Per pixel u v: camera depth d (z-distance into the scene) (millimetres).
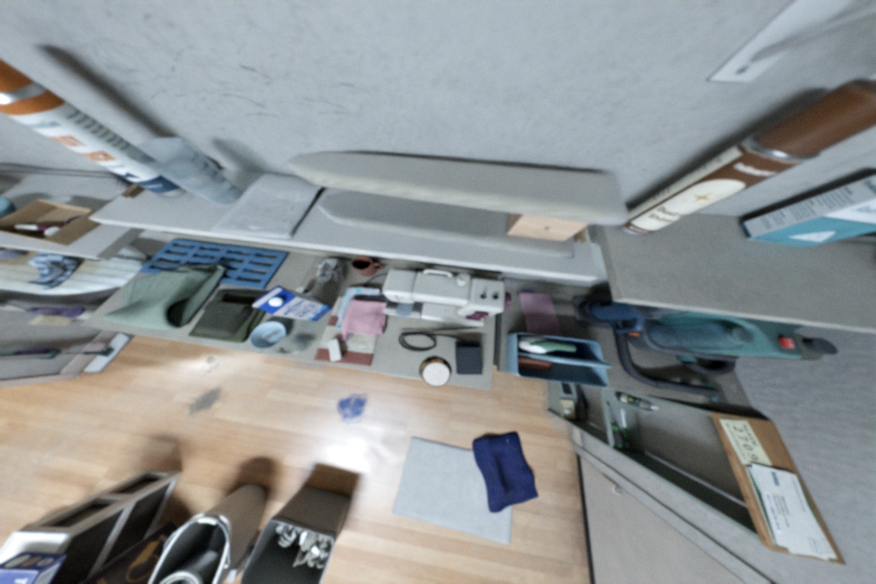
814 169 271
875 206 248
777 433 565
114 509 917
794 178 286
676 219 297
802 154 193
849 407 483
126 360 1469
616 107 236
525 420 1296
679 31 177
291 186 385
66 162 493
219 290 780
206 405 1333
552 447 1230
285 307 539
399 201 352
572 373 661
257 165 411
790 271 307
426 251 325
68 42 249
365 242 334
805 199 315
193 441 1242
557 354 665
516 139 287
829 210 270
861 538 442
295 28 209
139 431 1266
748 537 579
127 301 752
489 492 1104
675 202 275
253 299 750
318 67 238
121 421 1291
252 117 311
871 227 274
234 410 1320
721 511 549
